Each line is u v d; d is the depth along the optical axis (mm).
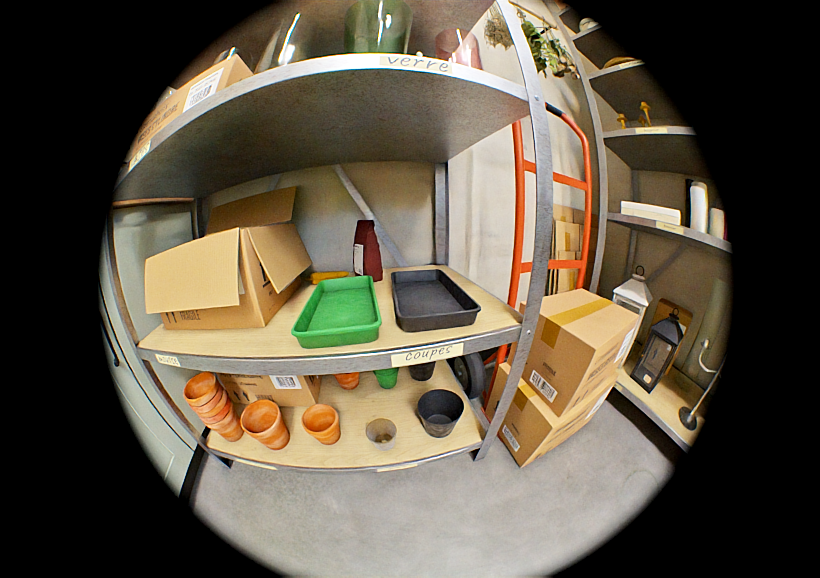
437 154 498
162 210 247
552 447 415
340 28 192
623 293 540
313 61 112
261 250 273
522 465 392
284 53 217
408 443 438
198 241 207
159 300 174
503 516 262
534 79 164
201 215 423
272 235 326
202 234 442
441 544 209
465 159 626
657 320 466
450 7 141
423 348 262
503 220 735
